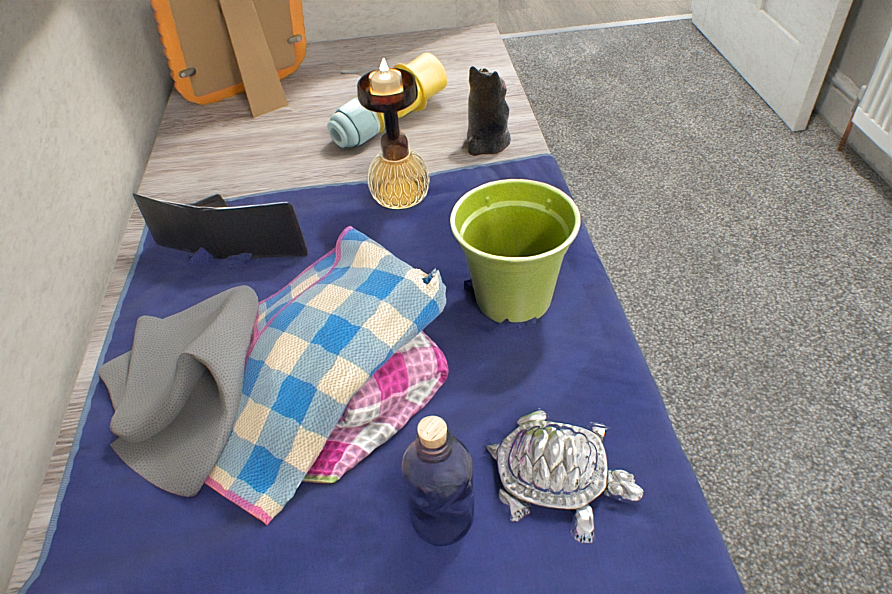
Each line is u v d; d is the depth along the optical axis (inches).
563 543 15.98
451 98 31.08
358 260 19.58
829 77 84.02
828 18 74.75
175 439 18.16
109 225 25.52
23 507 18.01
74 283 22.29
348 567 15.85
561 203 20.02
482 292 20.26
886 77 70.23
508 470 16.83
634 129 86.91
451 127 29.32
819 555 47.43
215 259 23.81
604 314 20.95
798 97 82.04
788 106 84.33
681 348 61.17
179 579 15.38
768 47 87.04
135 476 17.90
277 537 15.92
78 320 22.24
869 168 78.46
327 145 28.84
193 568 15.50
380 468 17.01
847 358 59.37
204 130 30.26
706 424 55.42
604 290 21.65
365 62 34.07
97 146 25.36
